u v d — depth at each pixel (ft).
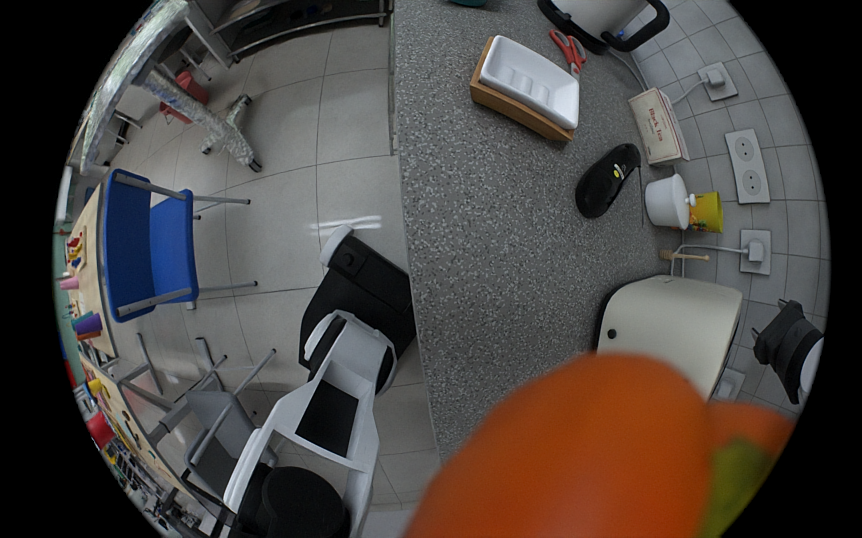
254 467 0.389
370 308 2.897
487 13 0.631
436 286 0.692
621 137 0.835
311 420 0.814
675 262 1.043
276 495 0.342
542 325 0.789
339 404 1.035
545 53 0.709
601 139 0.800
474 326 0.730
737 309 0.292
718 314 0.329
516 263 0.742
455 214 0.686
